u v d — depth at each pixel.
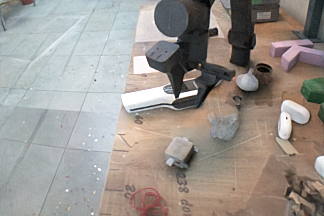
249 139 0.484
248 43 0.664
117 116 1.663
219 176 0.425
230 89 0.644
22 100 1.974
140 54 0.904
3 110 1.879
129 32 2.830
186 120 0.578
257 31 0.895
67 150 1.445
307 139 0.452
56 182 1.239
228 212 0.364
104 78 2.102
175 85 0.472
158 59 0.375
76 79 2.146
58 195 1.163
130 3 3.701
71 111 1.779
